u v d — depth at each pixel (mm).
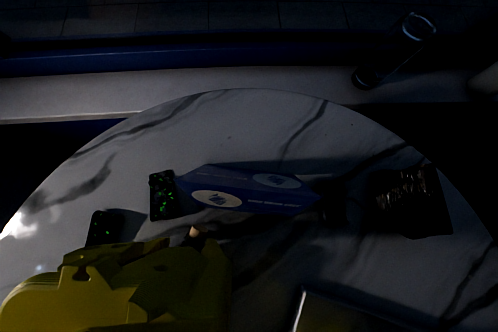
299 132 164
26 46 332
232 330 127
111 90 377
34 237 136
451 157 961
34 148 659
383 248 143
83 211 142
